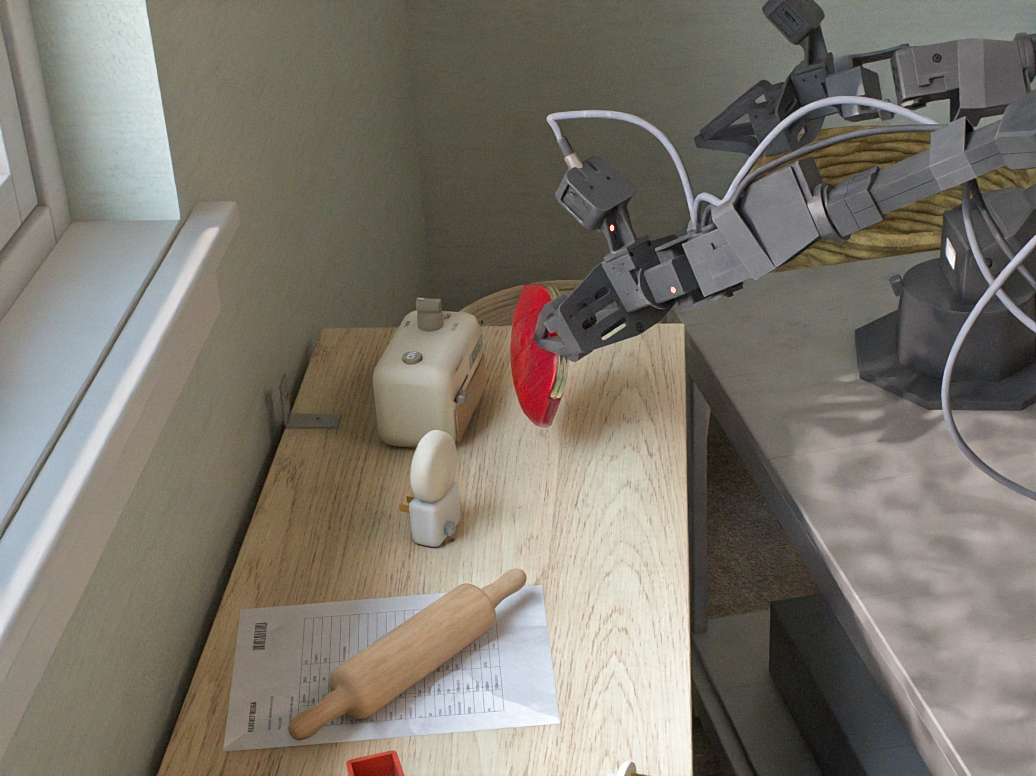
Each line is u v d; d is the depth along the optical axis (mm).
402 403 1543
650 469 1525
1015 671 1300
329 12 1935
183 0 1359
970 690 1284
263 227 1615
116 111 1304
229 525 1482
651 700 1255
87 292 1238
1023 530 1458
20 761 1008
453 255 2675
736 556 2469
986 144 1199
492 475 1530
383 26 2295
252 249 1572
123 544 1198
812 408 1650
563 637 1324
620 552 1418
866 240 2156
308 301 1810
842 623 1441
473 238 2658
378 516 1483
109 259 1286
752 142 1636
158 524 1280
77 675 1104
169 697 1303
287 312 1711
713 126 1647
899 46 1565
